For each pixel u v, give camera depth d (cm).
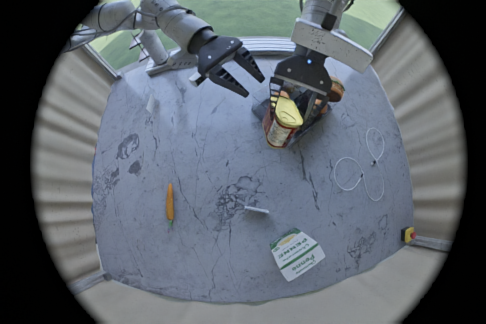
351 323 20.9
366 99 61.1
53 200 25.1
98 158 54.1
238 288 44.3
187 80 61.7
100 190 50.8
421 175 44.9
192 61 26.8
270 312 36.6
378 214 49.4
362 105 60.1
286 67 20.3
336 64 65.6
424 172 42.8
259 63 63.7
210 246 47.8
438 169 33.5
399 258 40.1
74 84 33.7
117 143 55.6
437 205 33.0
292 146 55.1
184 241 47.9
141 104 59.6
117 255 44.8
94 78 46.7
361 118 58.5
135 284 42.2
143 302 34.9
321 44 10.3
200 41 19.8
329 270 45.3
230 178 52.7
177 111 58.2
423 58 27.7
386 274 35.5
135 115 58.4
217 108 58.3
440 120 29.3
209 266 46.2
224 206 50.8
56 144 28.9
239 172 53.2
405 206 49.5
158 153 54.5
